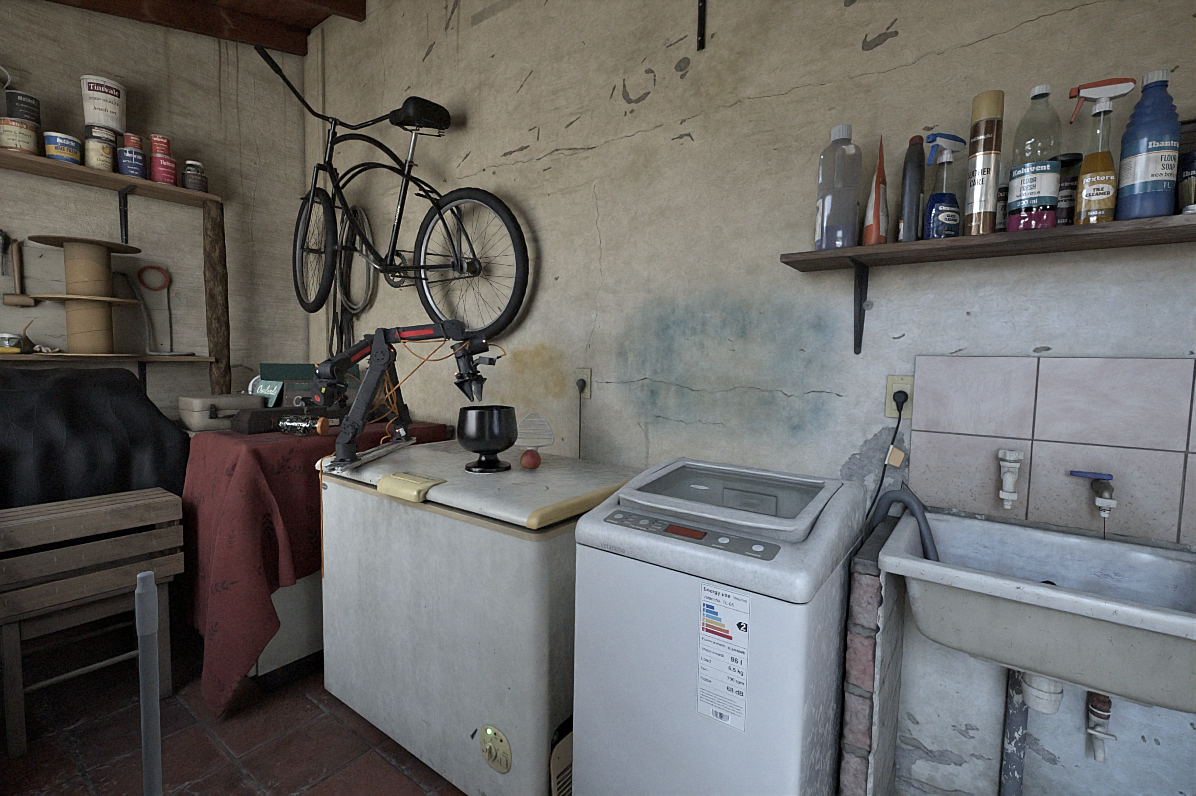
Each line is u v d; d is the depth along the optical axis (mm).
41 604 1688
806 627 977
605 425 2103
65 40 2478
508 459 1985
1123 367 1220
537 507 1360
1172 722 1208
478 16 2414
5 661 1642
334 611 1913
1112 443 1237
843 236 1404
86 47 2535
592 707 1261
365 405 1757
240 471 1871
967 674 1434
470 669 1479
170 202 2824
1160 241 1155
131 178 2496
